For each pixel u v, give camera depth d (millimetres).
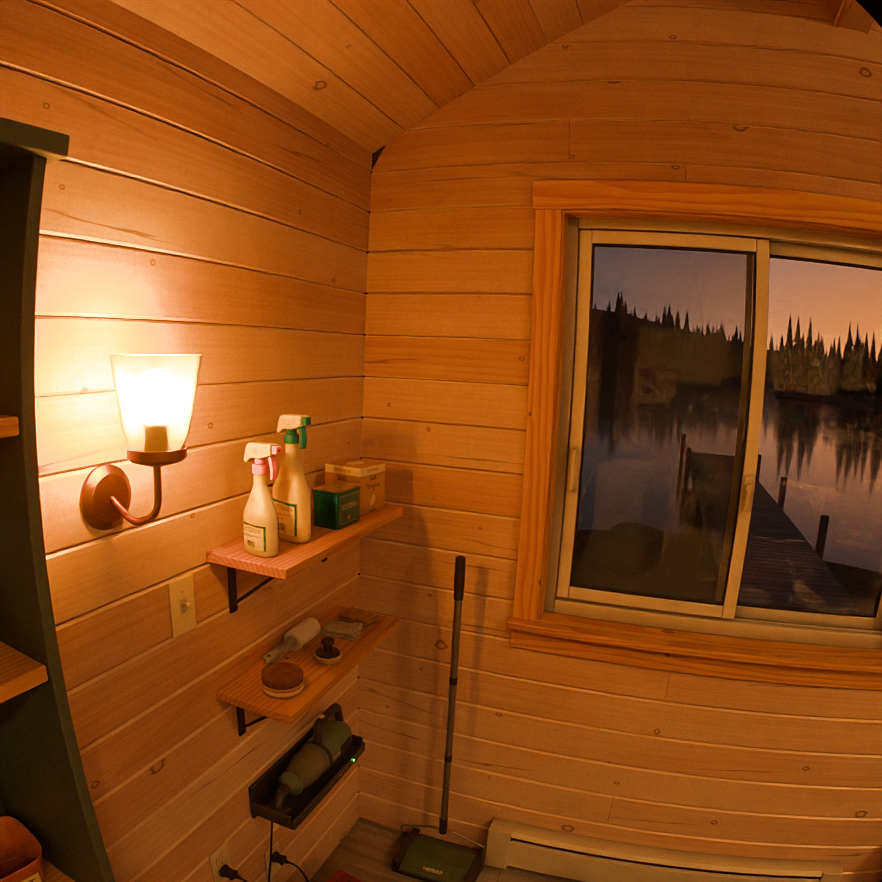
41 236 773
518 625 1674
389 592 1861
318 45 1144
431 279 1687
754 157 1324
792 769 1459
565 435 1671
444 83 1490
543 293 1564
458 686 1817
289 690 1246
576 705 1685
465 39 1326
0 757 692
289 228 1369
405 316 1729
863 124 1190
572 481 1654
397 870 1748
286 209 1347
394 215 1701
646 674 1599
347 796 1933
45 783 647
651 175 1432
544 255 1549
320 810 1757
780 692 1459
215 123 1080
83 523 909
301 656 1446
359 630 1580
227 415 1240
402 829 1835
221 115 1091
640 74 1395
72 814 634
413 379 1749
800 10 1189
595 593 1701
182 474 1127
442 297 1682
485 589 1745
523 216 1570
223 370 1213
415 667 1863
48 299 802
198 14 904
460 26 1267
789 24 1211
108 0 766
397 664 1885
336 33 1129
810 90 1233
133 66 858
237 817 1339
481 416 1685
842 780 1399
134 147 905
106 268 900
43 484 830
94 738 929
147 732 1057
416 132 1643
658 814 1626
